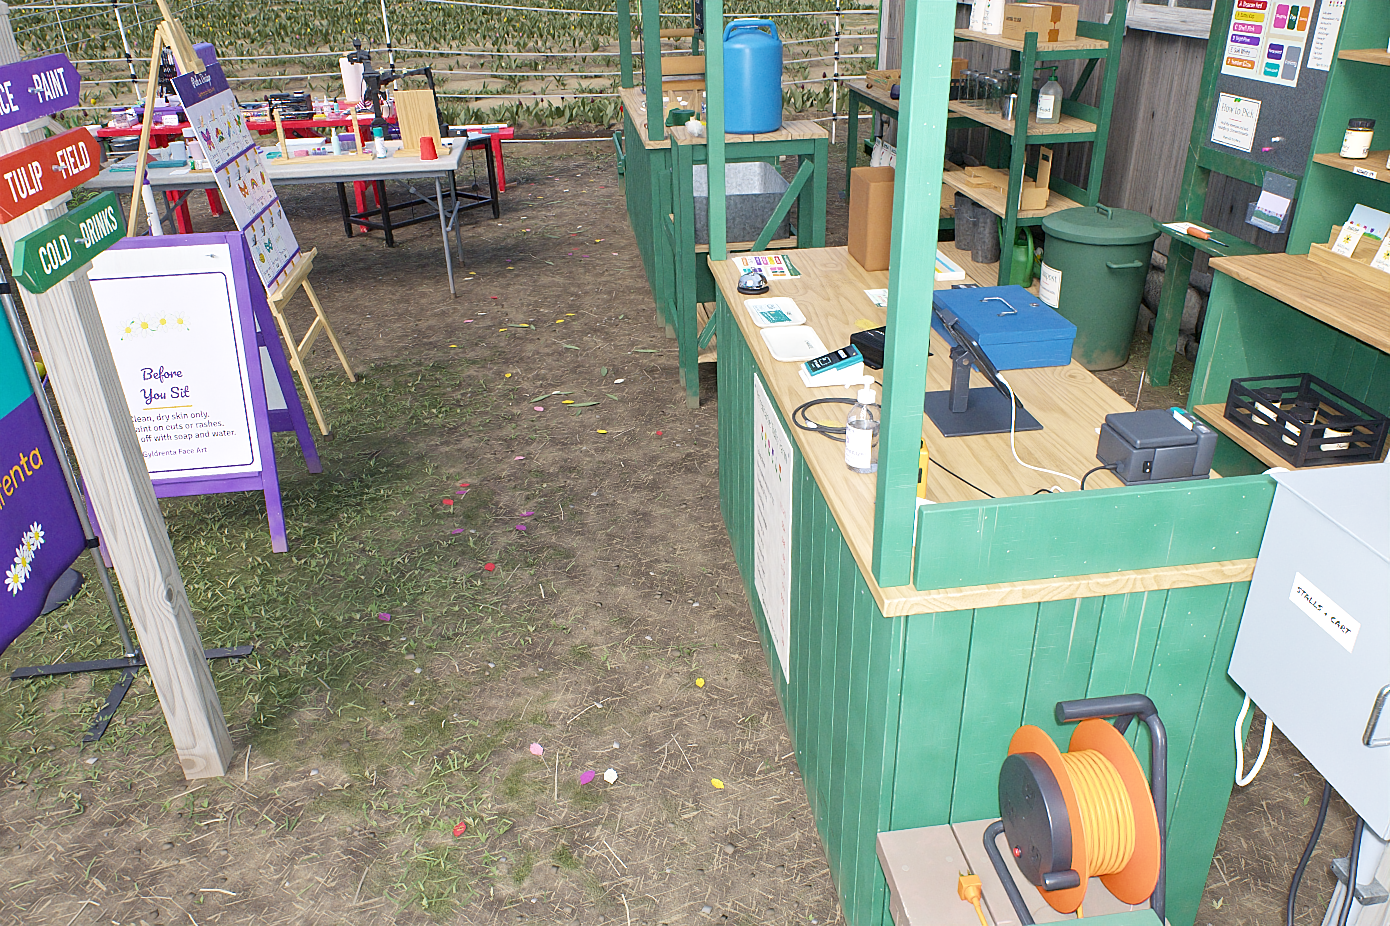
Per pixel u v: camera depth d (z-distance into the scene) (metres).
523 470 3.788
